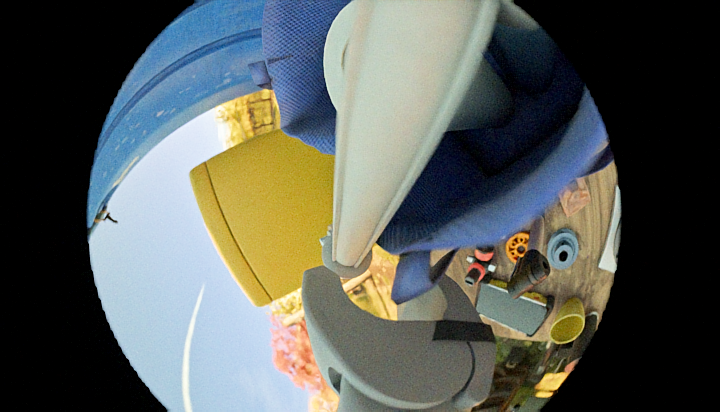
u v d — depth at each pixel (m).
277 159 0.694
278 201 0.726
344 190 0.067
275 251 0.747
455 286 0.087
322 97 0.162
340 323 0.063
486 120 0.096
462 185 0.212
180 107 0.151
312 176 0.785
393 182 0.054
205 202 0.555
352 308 0.072
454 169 0.217
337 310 0.071
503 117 0.113
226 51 0.125
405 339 0.054
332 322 0.063
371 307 3.806
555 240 0.128
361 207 0.069
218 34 0.076
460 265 0.384
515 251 0.220
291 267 0.794
